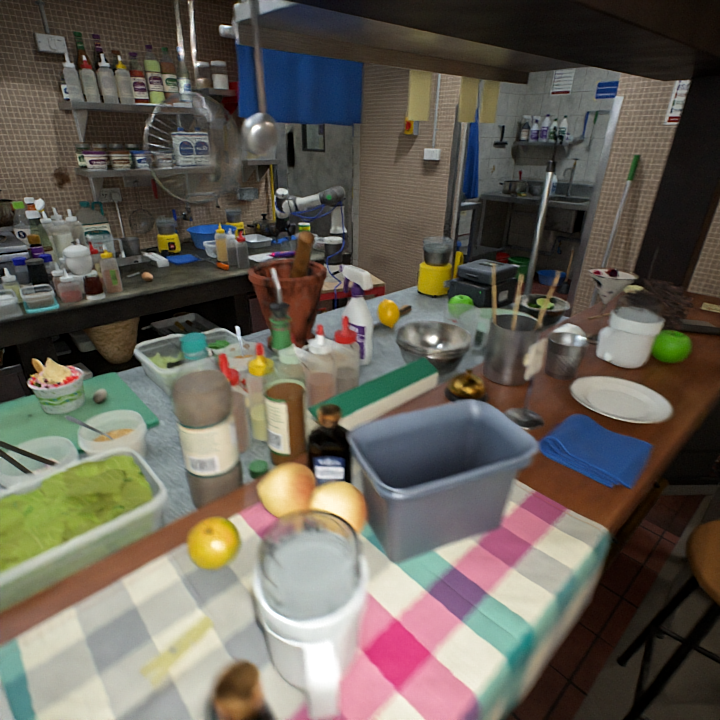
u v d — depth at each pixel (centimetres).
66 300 190.6
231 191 305.8
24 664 45.3
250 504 64.7
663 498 202.1
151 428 90.5
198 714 41.5
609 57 99.9
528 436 56.1
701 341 118.0
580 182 472.6
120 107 228.6
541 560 56.5
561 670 137.0
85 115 226.3
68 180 244.1
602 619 151.4
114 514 59.4
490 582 53.8
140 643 47.1
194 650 46.5
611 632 147.6
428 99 107.5
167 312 289.5
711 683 134.8
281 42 77.9
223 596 51.8
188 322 267.9
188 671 44.7
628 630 148.3
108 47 236.9
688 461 198.8
